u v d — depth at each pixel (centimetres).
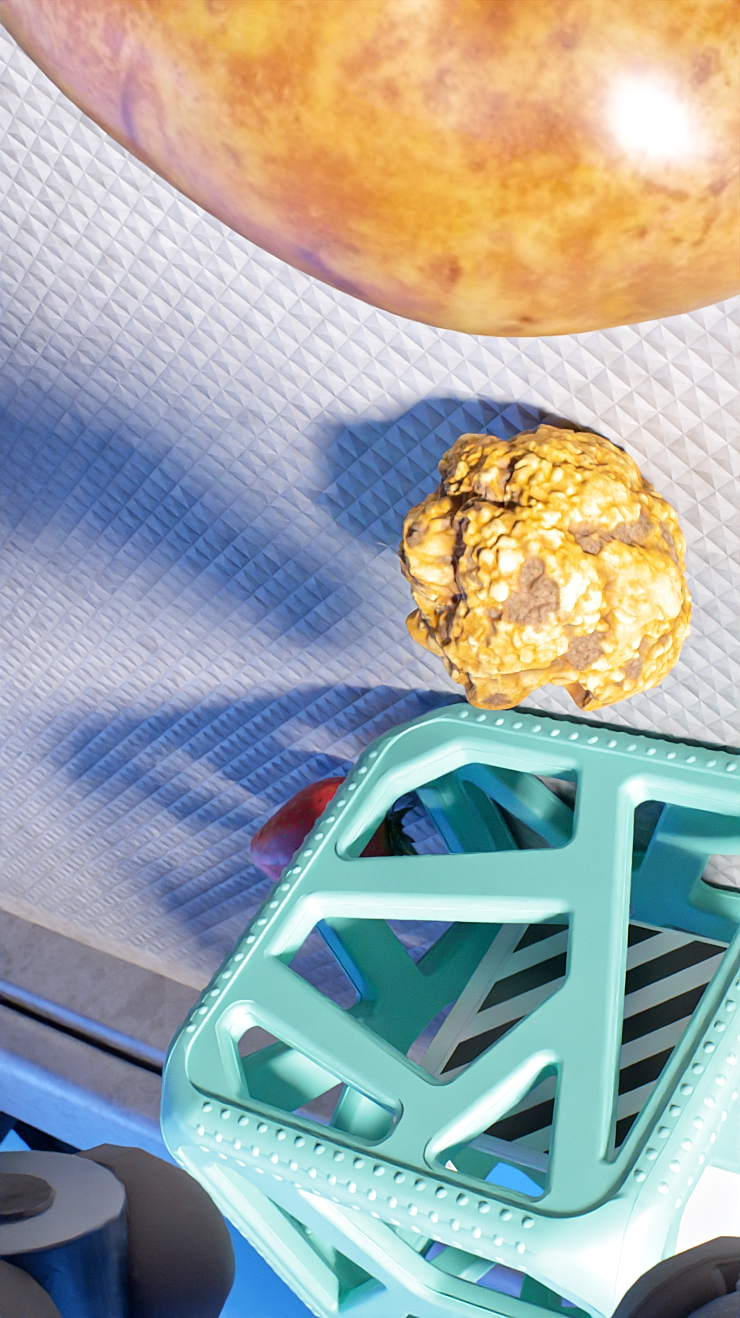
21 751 45.9
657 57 15.9
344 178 16.8
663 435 25.9
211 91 16.8
